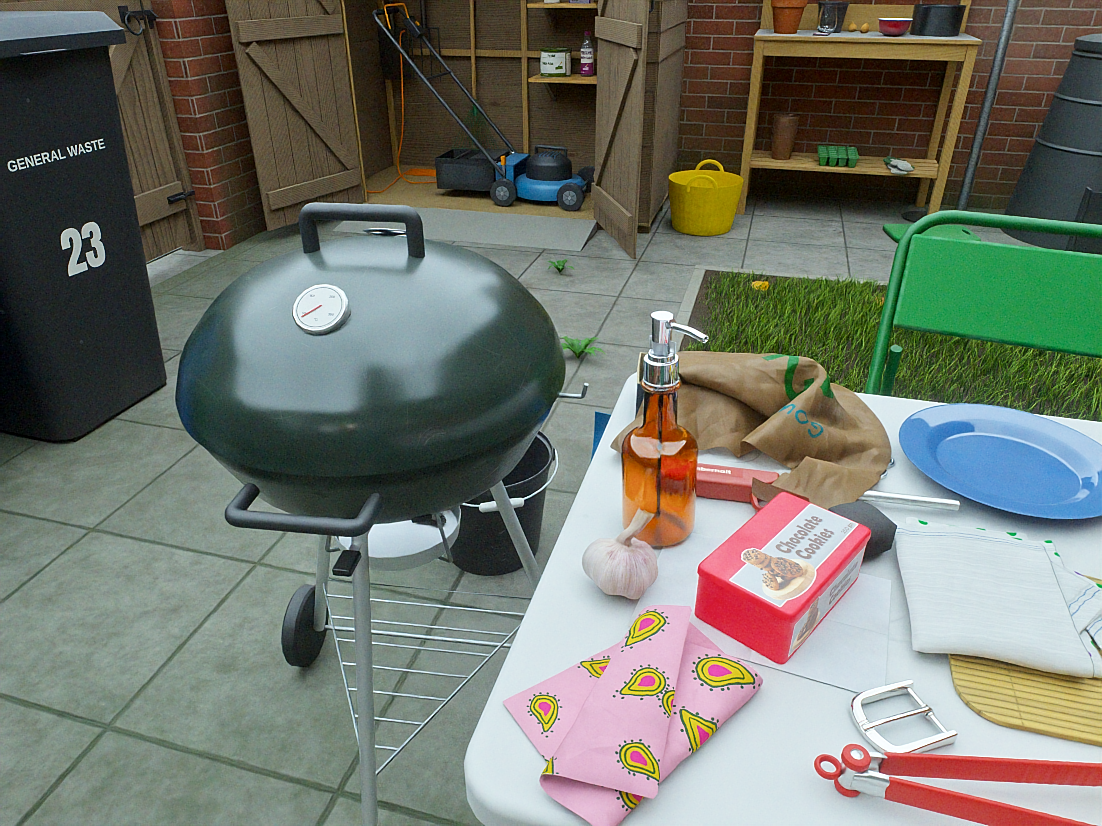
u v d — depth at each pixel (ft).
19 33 5.794
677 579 2.032
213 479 6.620
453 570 5.609
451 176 13.695
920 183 13.821
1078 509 2.189
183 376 2.878
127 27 9.908
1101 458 2.414
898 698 1.701
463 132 15.618
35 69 6.019
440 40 14.863
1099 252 11.476
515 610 5.258
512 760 1.574
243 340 2.716
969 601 1.853
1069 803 1.482
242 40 10.753
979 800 1.403
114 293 7.200
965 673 1.740
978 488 2.343
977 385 7.665
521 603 5.315
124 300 7.329
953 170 13.732
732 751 1.589
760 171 14.633
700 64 14.028
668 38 11.965
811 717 1.660
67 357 6.844
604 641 1.852
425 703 4.595
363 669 3.336
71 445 7.104
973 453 2.511
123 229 7.151
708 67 14.016
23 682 4.733
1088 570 2.055
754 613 1.768
